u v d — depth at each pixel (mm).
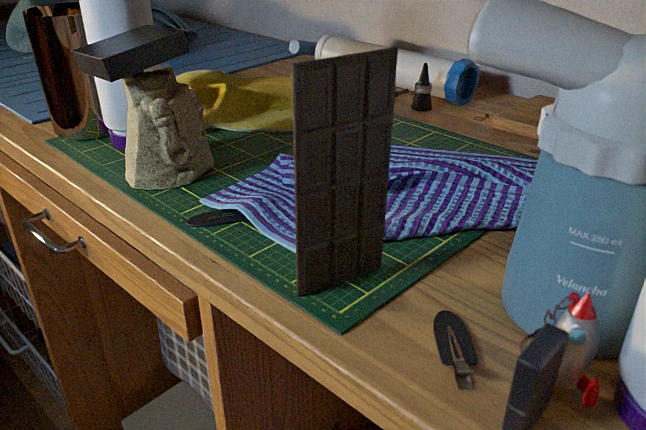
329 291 424
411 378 353
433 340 382
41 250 974
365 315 401
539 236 359
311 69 332
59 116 662
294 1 1074
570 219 338
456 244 479
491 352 372
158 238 494
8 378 1538
